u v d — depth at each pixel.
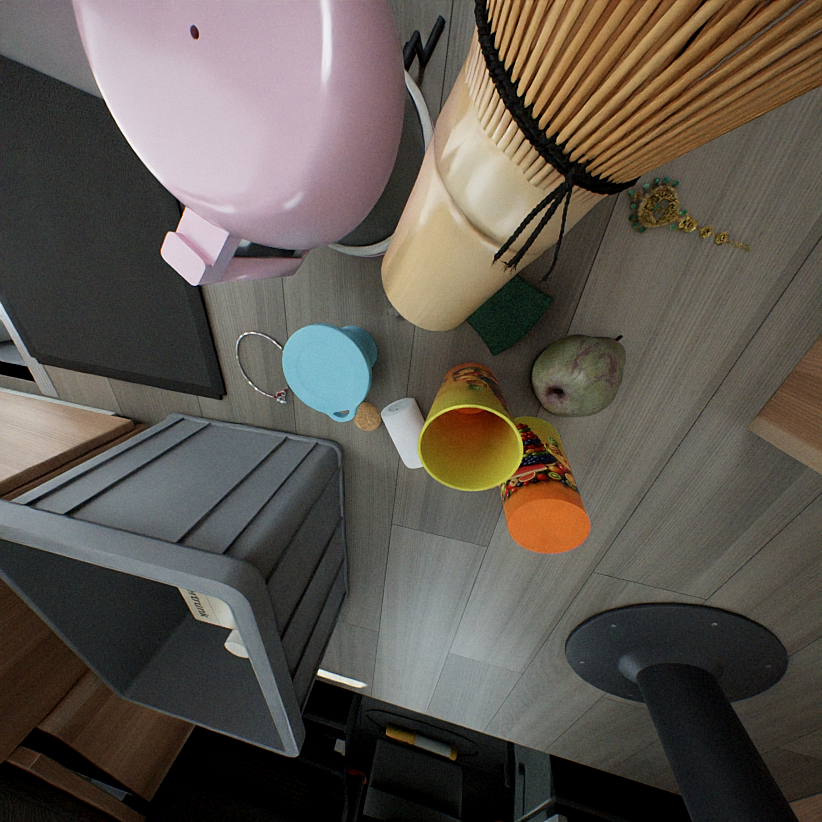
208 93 0.103
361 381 0.269
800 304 0.245
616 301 0.269
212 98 0.104
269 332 0.354
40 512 0.256
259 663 0.266
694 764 0.364
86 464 0.332
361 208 0.141
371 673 0.733
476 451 0.285
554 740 0.703
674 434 0.314
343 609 0.617
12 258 0.369
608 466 0.347
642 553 0.395
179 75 0.102
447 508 0.428
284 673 0.305
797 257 0.232
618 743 0.648
